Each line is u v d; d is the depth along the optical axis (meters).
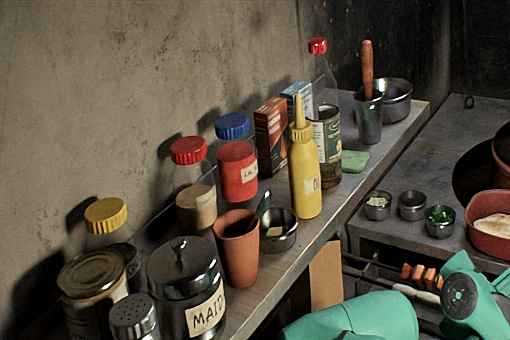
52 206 1.057
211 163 1.387
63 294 0.955
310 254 1.172
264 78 1.513
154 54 1.208
